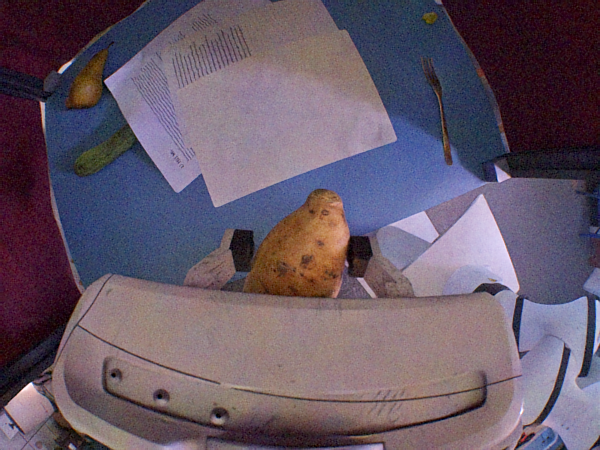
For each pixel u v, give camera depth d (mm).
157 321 81
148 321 81
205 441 51
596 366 840
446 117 354
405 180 371
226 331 82
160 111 347
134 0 288
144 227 383
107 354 67
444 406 62
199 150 363
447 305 92
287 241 128
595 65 91
